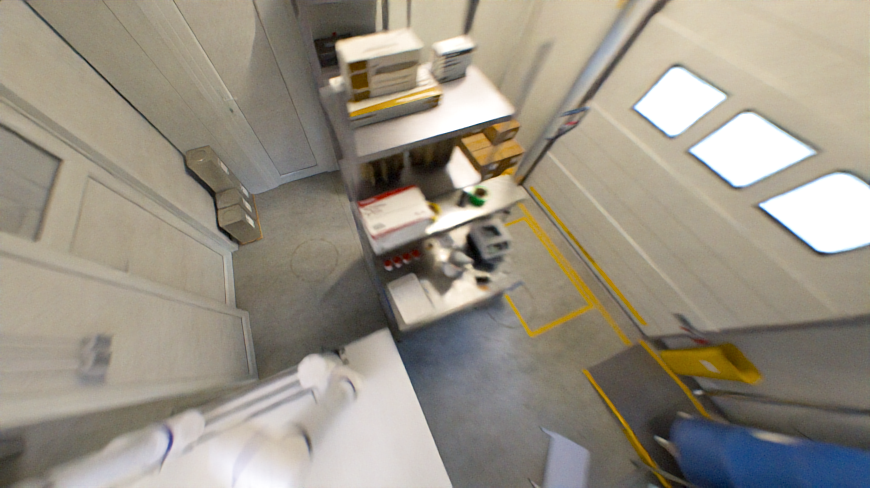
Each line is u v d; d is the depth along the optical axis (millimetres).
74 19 1353
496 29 2296
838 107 1099
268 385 1365
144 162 1690
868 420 1352
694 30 1395
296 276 2430
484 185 1237
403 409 1322
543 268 2493
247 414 1305
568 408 1967
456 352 2140
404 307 1389
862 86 1037
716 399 1981
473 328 2230
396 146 840
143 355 1187
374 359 1428
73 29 1380
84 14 1351
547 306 2324
